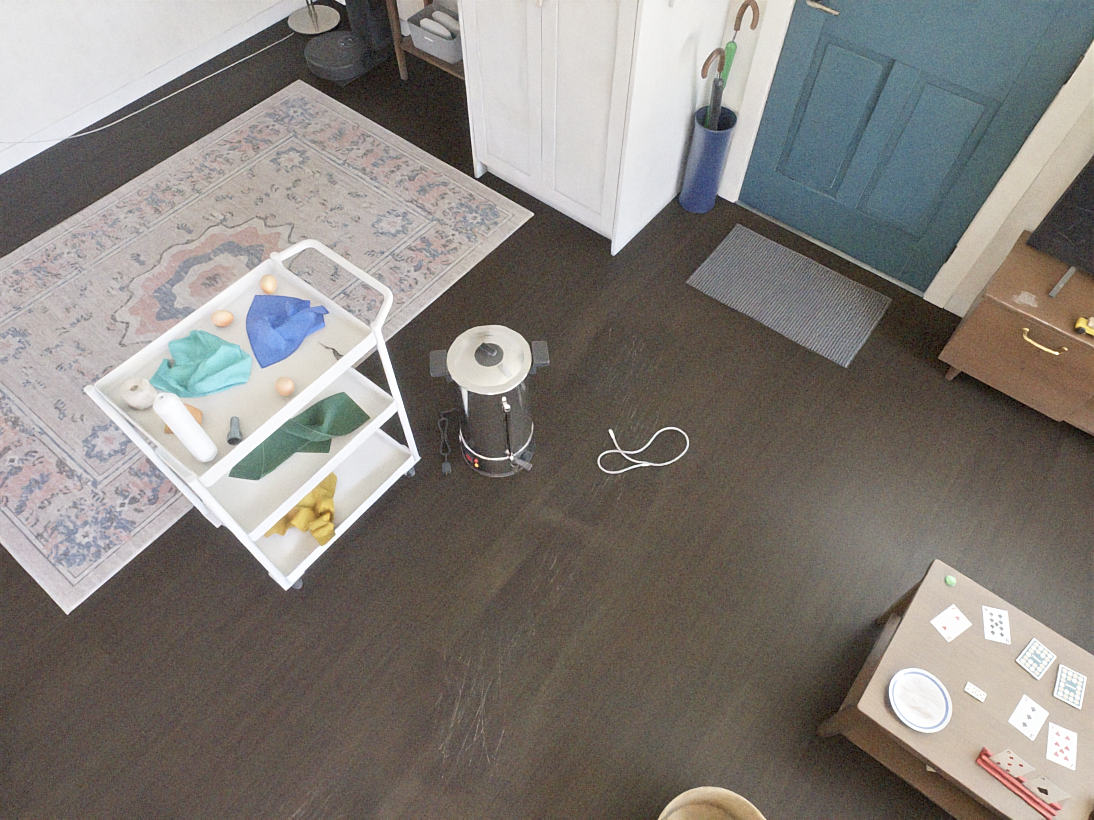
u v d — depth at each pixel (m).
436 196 3.369
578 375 2.846
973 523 2.533
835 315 3.020
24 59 3.255
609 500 2.561
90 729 2.146
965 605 1.939
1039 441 2.713
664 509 2.546
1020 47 2.265
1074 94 2.245
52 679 2.219
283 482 2.061
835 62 2.662
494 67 2.879
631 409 2.765
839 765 2.120
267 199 3.343
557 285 3.094
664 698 2.212
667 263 3.170
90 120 3.602
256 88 3.791
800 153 3.005
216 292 3.042
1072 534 2.516
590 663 2.264
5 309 2.978
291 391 1.803
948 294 2.989
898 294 3.091
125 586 2.375
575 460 2.645
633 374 2.852
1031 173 2.476
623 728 2.165
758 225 3.302
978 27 2.300
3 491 2.545
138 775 2.083
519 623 2.327
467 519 2.516
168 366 1.850
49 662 2.246
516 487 2.584
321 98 3.746
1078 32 2.149
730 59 2.852
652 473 2.621
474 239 3.225
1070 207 2.302
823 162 2.966
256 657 2.261
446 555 2.445
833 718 2.043
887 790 2.087
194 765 2.098
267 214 3.291
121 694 2.199
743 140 3.112
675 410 2.765
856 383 2.843
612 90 2.570
